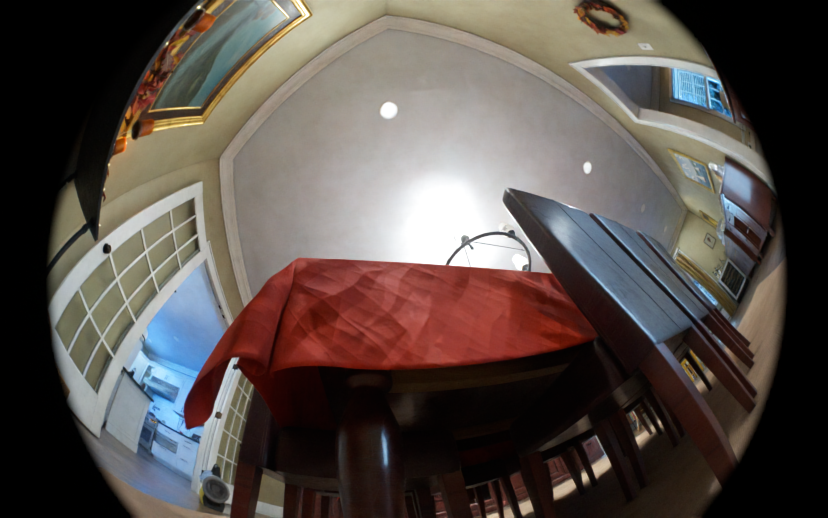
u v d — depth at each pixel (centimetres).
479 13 89.5
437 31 130.1
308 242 247.1
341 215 236.1
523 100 181.8
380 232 254.3
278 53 87.5
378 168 213.7
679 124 78.3
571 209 68.3
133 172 49.6
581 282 37.7
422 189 232.7
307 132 179.7
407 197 235.7
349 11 82.1
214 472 84.9
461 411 99.1
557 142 211.1
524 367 75.5
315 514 148.7
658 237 321.6
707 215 183.1
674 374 15.9
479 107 186.5
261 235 230.8
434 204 244.0
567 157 222.4
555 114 190.4
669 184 238.0
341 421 31.8
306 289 39.0
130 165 42.9
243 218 214.3
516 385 92.4
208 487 68.9
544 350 32.9
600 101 156.3
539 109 187.6
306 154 192.3
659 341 21.3
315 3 54.8
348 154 200.7
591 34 57.7
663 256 68.2
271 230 230.2
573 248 44.0
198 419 16.4
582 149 215.9
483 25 107.2
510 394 97.4
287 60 104.5
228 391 202.1
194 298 258.4
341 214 235.4
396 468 26.2
